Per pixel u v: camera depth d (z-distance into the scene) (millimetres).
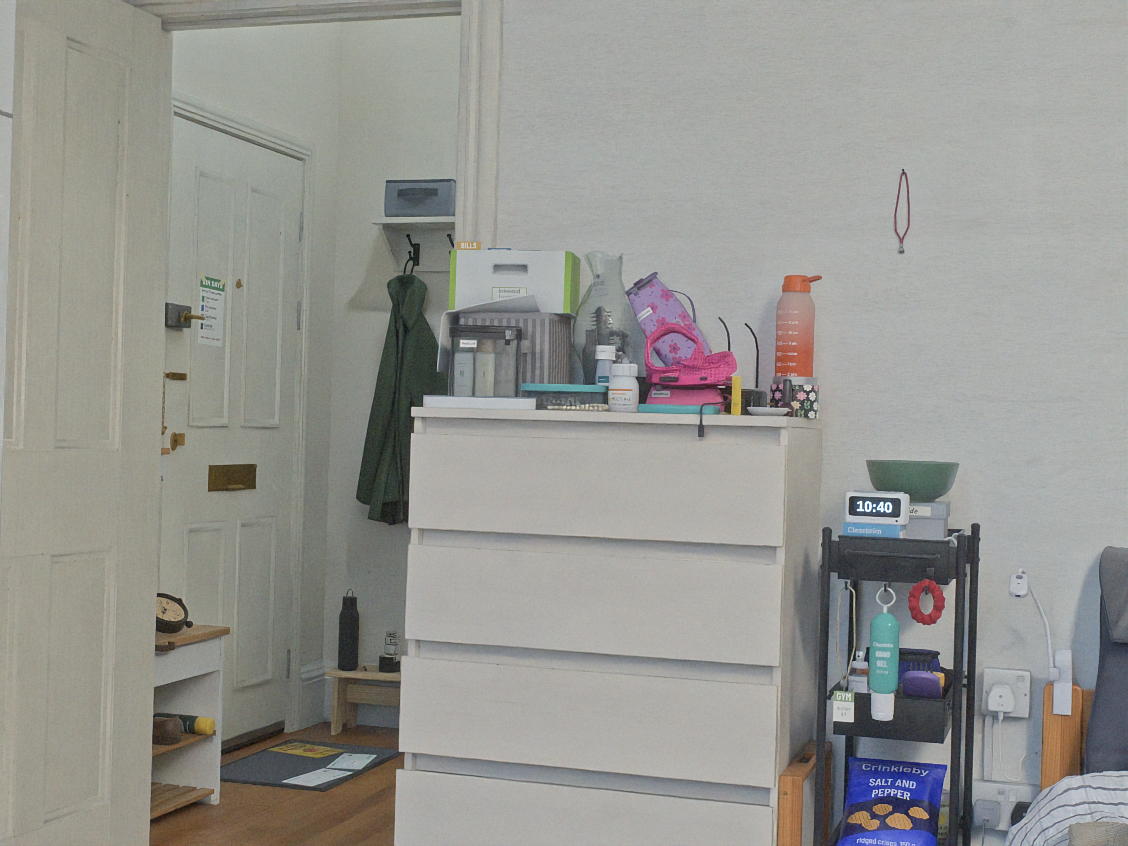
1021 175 3059
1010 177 3065
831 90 3172
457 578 2950
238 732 5281
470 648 2979
